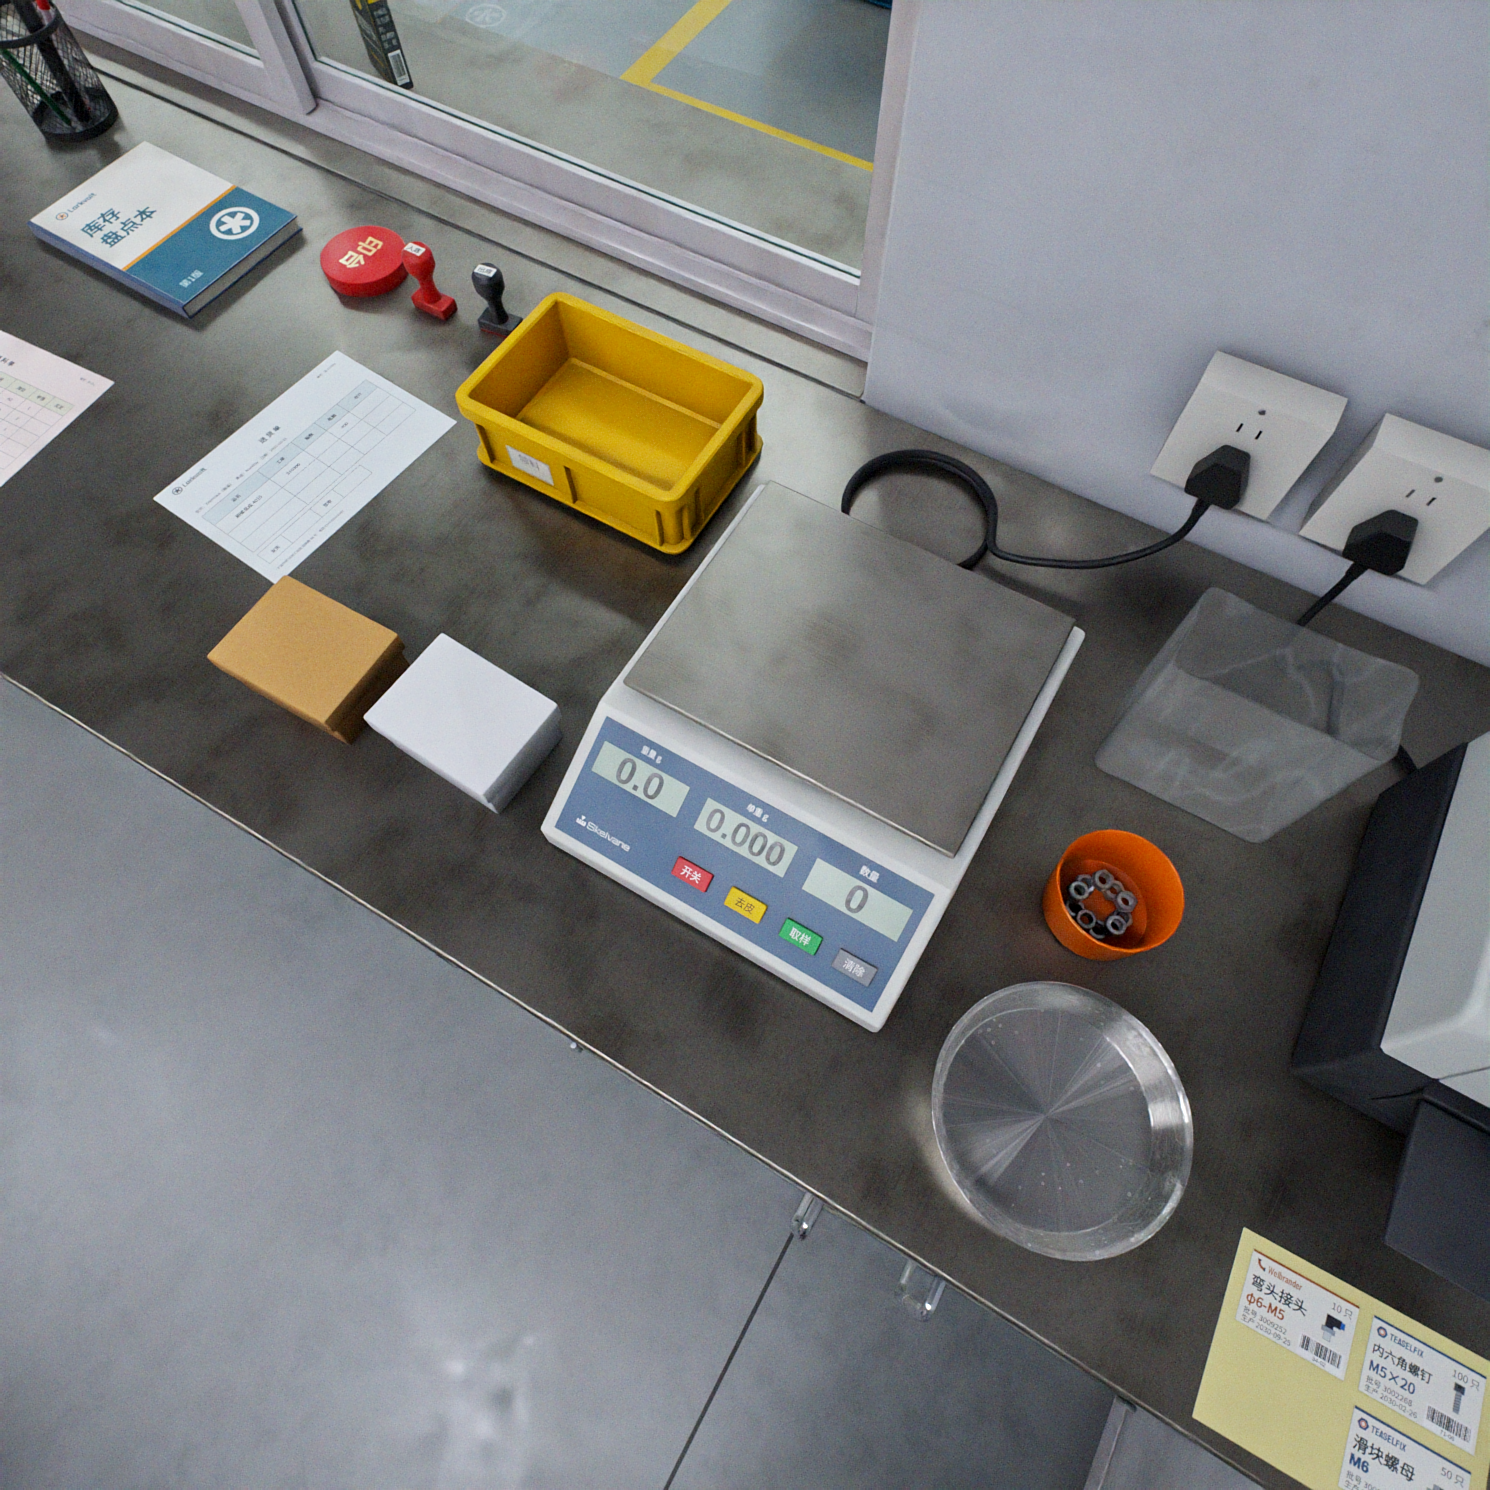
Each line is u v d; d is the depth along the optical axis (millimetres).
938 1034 598
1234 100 508
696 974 615
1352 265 543
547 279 894
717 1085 585
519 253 908
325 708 644
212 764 680
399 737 634
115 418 820
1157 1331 530
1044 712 610
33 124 992
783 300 867
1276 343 601
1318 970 615
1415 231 514
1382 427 586
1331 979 587
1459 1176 495
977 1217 554
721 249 871
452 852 651
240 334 863
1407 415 595
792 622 624
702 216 861
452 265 902
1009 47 544
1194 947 621
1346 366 590
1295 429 597
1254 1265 543
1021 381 725
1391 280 539
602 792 613
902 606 630
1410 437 583
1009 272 657
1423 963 502
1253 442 619
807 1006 606
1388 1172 564
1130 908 615
